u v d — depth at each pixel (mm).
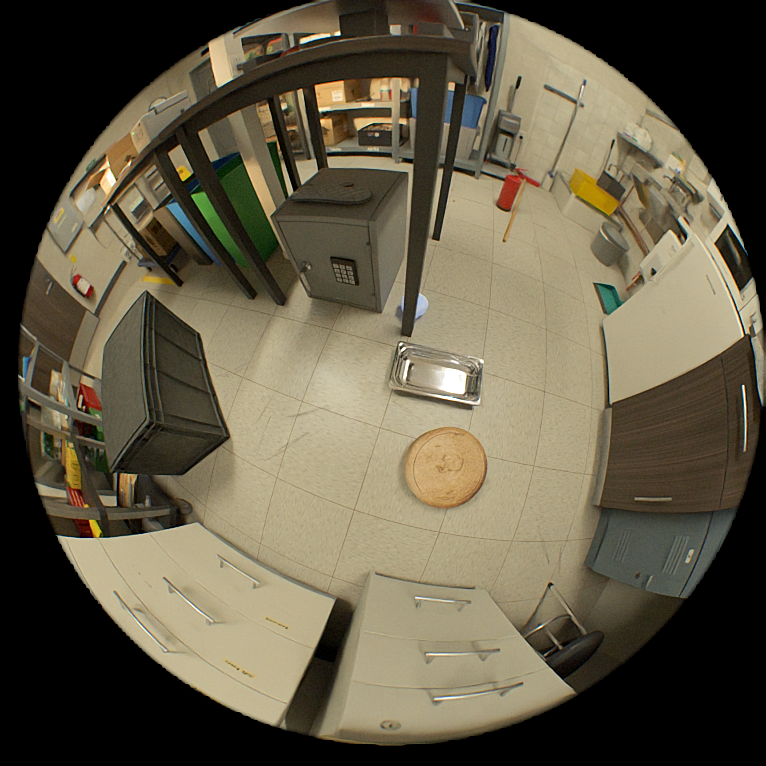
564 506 667
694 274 230
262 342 901
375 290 798
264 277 766
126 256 1200
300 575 598
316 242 633
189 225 707
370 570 609
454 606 420
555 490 695
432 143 242
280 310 951
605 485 580
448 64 99
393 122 1120
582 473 707
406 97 1063
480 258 1052
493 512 685
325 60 100
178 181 327
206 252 940
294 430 786
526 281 1012
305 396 827
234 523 652
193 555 368
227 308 967
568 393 823
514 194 1076
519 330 917
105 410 365
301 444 770
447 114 953
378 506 703
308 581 591
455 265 1030
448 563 625
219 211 448
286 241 653
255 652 150
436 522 682
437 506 611
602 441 740
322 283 844
